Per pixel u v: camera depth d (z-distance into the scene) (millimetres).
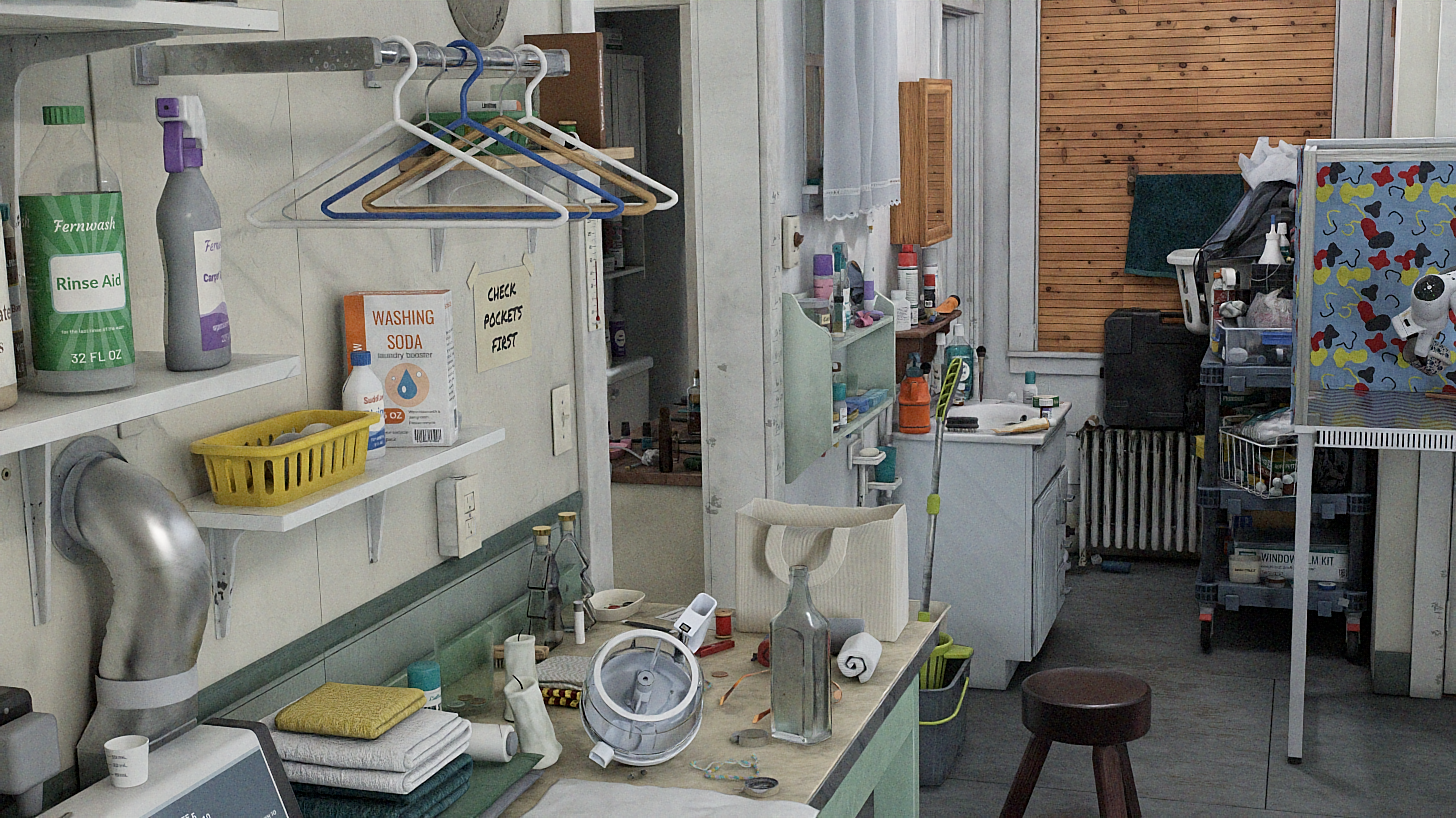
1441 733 4851
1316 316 5019
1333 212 4959
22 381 1602
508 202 2789
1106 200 6638
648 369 7022
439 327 2265
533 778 2208
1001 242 6788
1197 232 6480
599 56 2760
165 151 1635
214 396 1639
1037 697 4062
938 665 4736
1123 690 4114
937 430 4784
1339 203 4949
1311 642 5690
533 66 2199
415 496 2528
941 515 5260
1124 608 6120
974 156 6589
